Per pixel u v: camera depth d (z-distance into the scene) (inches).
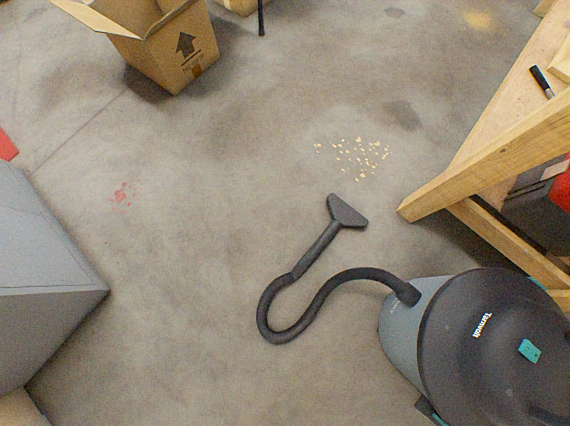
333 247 30.15
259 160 33.63
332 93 36.71
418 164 33.08
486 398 12.29
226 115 35.92
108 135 35.66
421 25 41.24
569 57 25.59
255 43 40.25
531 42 29.56
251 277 29.37
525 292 15.38
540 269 20.81
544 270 20.52
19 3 47.27
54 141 35.76
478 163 16.77
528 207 18.04
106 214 31.99
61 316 23.81
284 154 33.81
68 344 27.33
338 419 24.79
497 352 12.27
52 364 26.67
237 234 30.85
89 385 26.02
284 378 26.15
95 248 30.69
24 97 38.78
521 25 41.44
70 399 25.57
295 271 28.13
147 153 34.48
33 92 39.02
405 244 30.03
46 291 20.08
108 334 27.65
